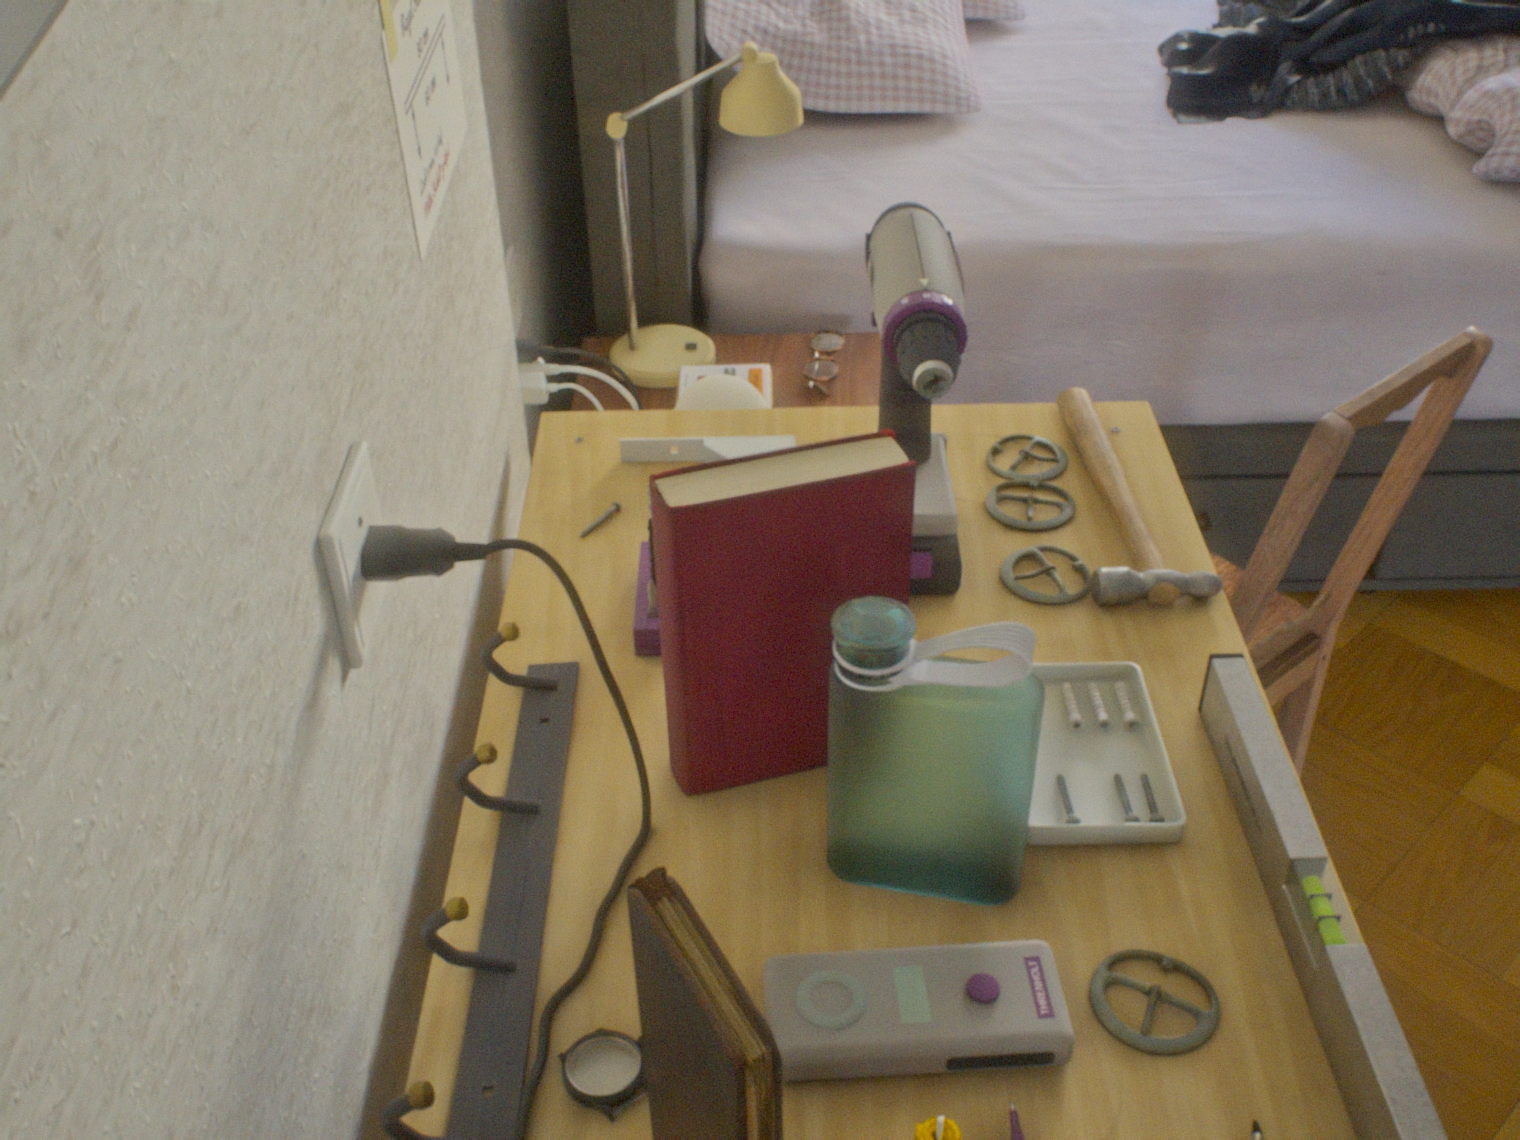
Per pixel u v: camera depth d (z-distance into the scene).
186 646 0.577
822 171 2.198
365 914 0.824
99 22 0.511
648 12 1.731
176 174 0.576
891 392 1.116
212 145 0.614
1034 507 1.208
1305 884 0.845
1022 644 0.791
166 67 0.568
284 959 0.687
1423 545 2.214
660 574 0.874
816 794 0.965
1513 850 1.937
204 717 0.595
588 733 1.013
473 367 1.159
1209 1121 0.777
